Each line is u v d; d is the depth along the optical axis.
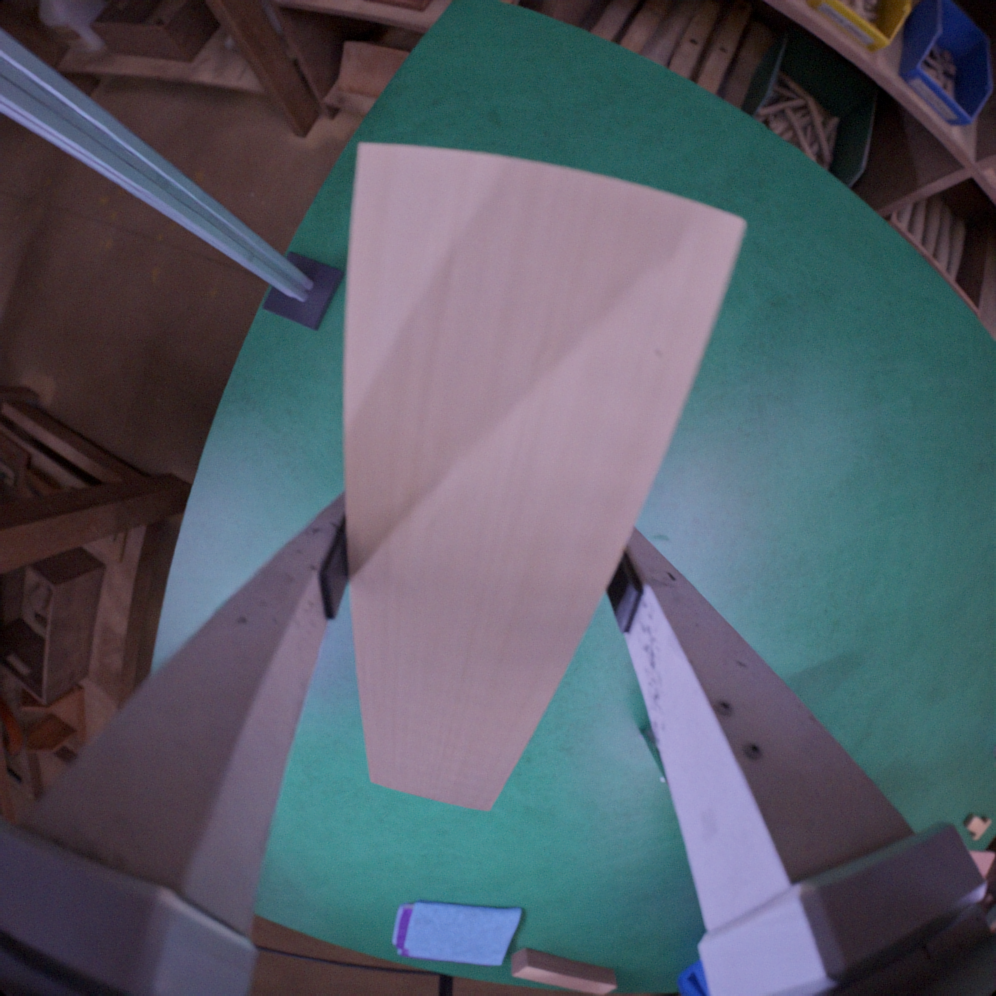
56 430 0.987
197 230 0.210
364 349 0.065
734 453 0.424
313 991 1.527
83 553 0.963
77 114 0.098
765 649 0.458
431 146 0.371
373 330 0.063
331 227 0.379
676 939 0.543
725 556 0.439
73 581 0.863
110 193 0.989
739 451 0.424
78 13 0.563
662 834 0.495
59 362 1.061
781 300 0.403
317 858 0.483
